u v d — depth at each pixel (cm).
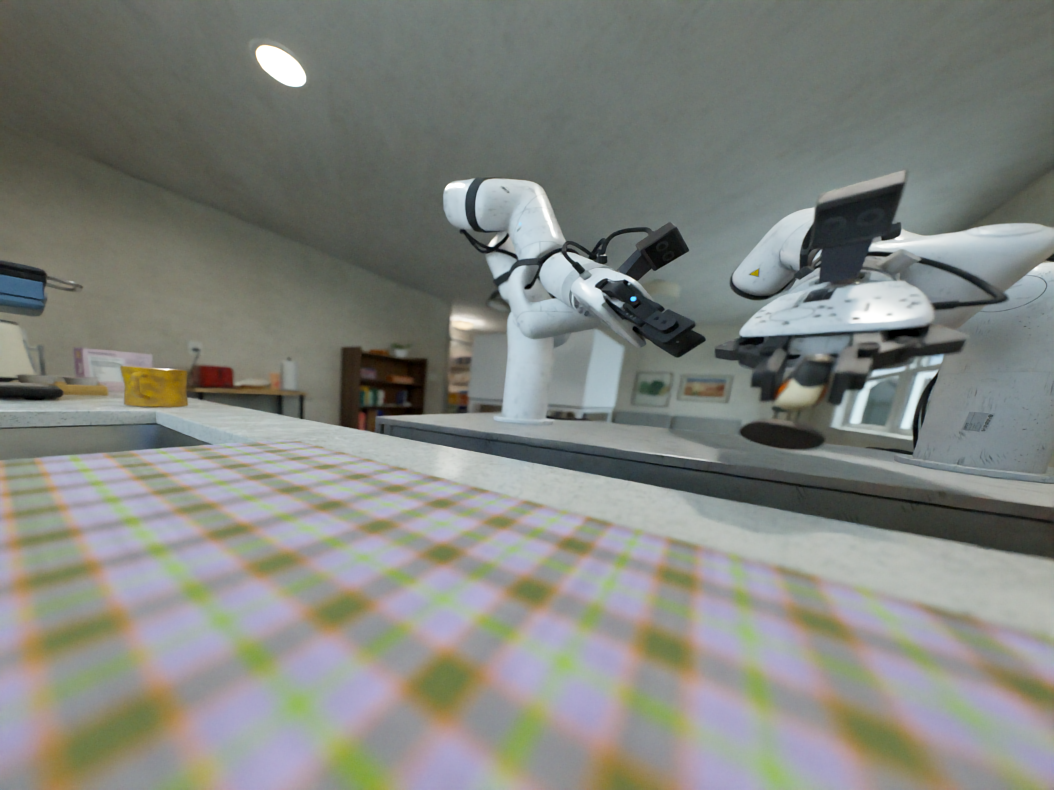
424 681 7.0
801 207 168.5
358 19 95.5
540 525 15.9
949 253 26.4
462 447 48.5
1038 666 8.7
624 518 18.3
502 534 14.6
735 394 414.2
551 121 126.3
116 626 7.9
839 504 29.3
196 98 126.8
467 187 49.0
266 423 46.7
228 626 8.1
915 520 27.1
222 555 11.3
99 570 10.0
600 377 285.9
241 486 18.6
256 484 19.1
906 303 20.7
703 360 429.9
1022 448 34.8
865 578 13.3
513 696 6.8
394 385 352.0
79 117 140.6
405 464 27.6
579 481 25.9
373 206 194.9
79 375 87.2
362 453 30.8
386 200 187.7
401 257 268.8
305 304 266.1
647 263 37.2
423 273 302.7
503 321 480.7
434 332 390.0
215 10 95.7
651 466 36.4
